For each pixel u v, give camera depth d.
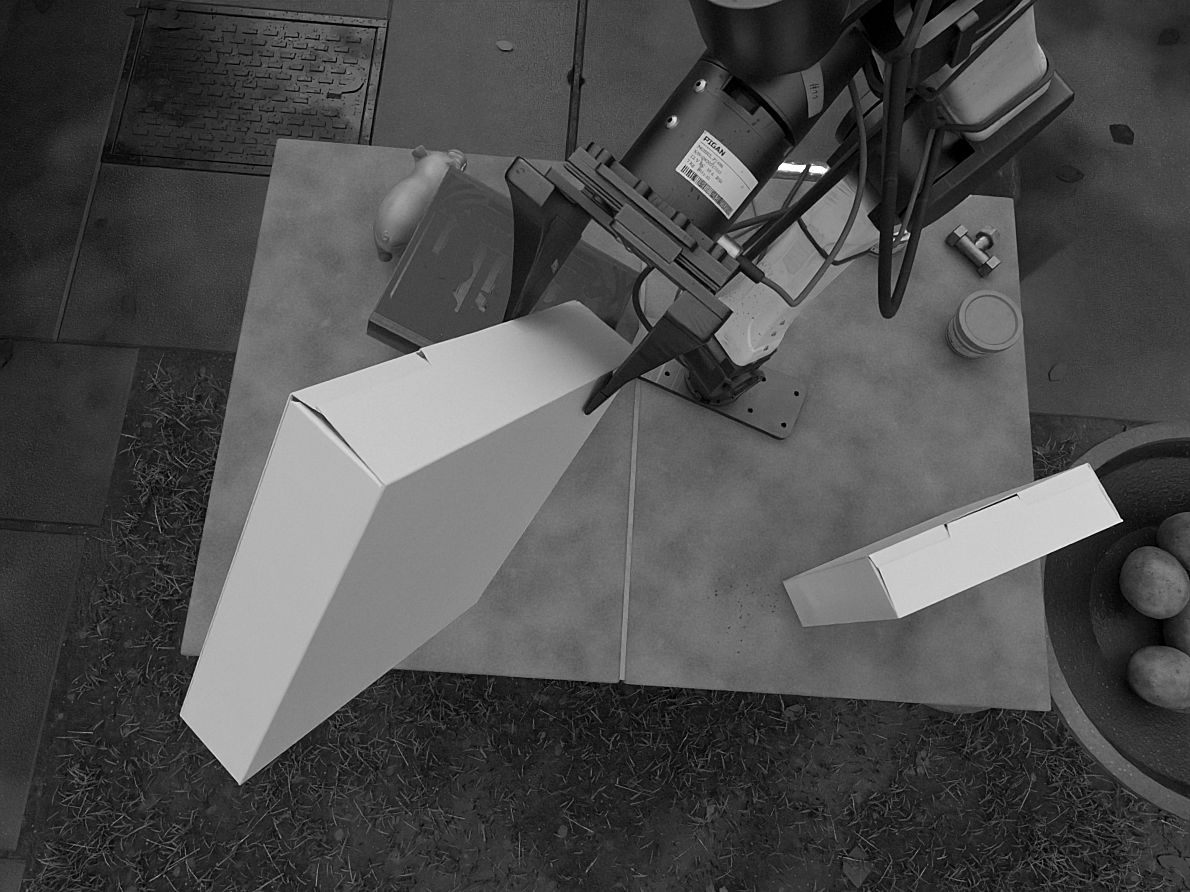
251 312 0.887
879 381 0.899
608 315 0.837
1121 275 1.847
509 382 0.356
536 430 0.377
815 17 0.269
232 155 1.827
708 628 0.823
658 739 1.540
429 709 1.533
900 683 0.818
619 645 0.816
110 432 1.656
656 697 1.572
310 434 0.289
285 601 0.335
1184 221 1.890
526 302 0.399
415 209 0.836
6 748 1.500
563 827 1.507
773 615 0.829
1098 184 1.905
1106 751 0.894
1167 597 0.935
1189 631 0.946
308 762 1.505
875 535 0.855
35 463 1.633
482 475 0.360
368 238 0.915
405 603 0.417
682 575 0.836
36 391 1.671
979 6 0.305
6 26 1.884
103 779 1.487
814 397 0.891
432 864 1.469
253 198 1.801
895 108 0.315
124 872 1.457
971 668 0.825
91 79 1.858
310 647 0.342
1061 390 1.769
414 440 0.300
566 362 0.391
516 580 0.827
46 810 1.477
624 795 1.526
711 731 1.561
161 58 1.882
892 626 0.832
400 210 0.829
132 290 1.734
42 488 1.622
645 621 0.822
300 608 0.331
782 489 0.863
